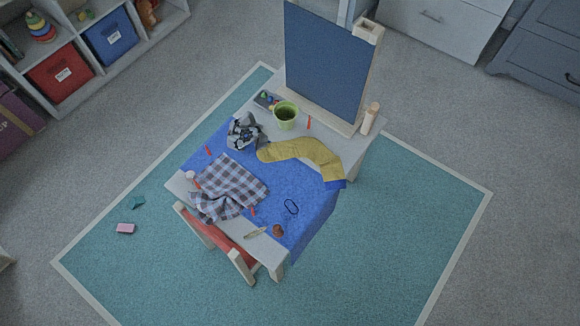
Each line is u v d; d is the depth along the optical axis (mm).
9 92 1688
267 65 2145
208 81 2100
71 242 1659
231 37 2266
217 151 1284
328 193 1196
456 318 1471
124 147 1899
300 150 1280
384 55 2163
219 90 2066
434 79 2066
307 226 1146
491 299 1502
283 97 1377
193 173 1240
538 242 1609
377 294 1517
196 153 1281
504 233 1632
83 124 1976
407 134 1895
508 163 1800
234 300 1519
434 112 1957
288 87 1393
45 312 1520
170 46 2242
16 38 1788
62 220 1713
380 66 2123
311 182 1218
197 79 2109
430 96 2009
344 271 1565
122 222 1696
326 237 1638
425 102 1991
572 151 1823
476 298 1505
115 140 1921
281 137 1311
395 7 2130
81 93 2016
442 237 1625
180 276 1572
